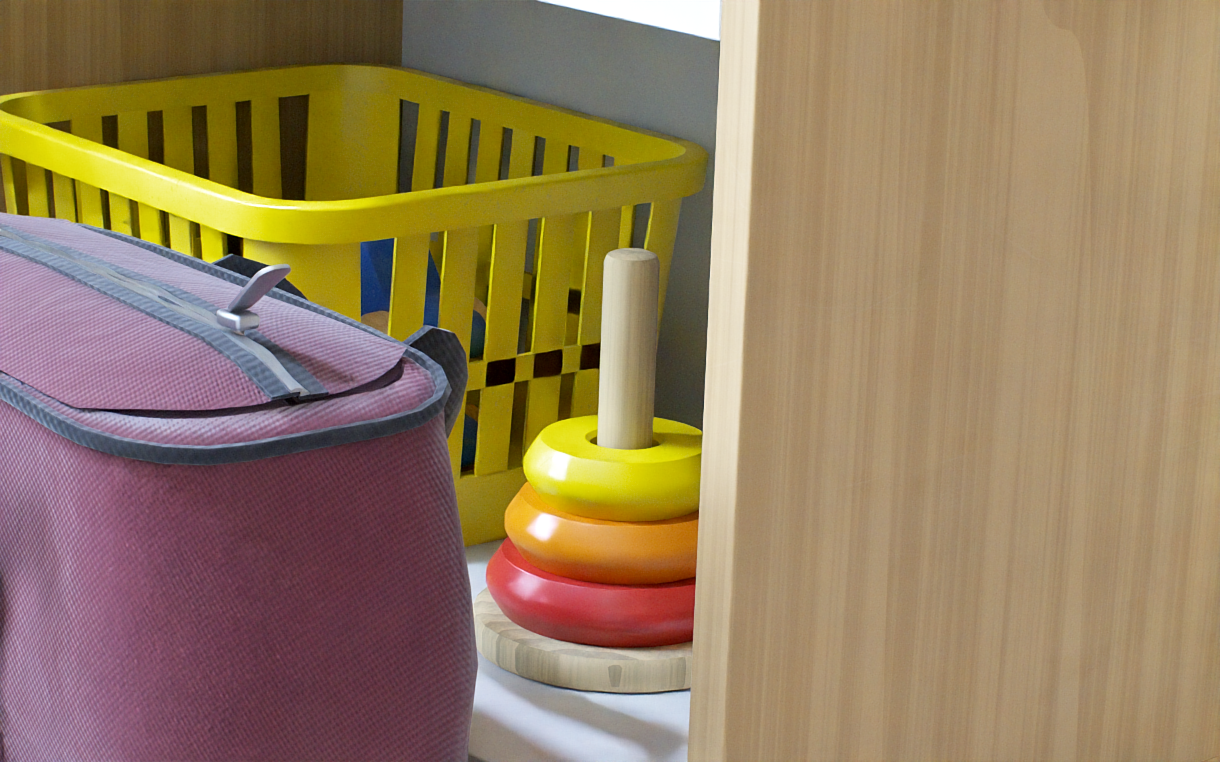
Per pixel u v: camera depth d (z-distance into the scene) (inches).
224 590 35.82
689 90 57.74
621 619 47.28
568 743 45.43
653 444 49.06
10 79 59.00
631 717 46.52
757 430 39.41
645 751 45.23
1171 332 44.29
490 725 46.00
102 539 35.80
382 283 55.67
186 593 35.69
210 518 35.70
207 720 35.85
